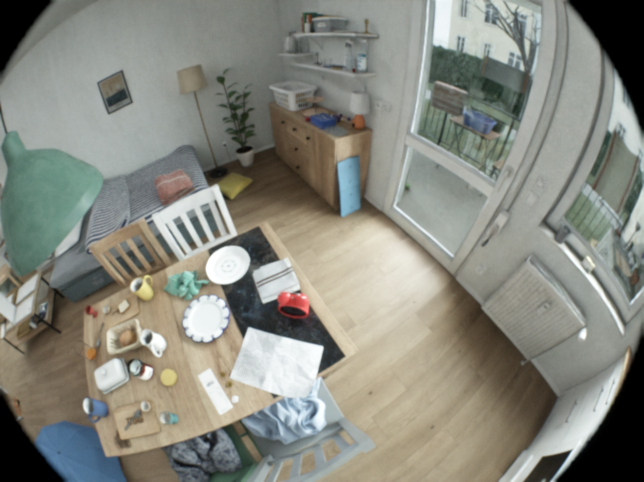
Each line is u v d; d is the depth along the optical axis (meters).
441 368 1.290
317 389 0.903
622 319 0.398
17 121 0.948
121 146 2.174
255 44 2.275
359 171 2.114
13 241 0.181
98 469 0.497
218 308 0.903
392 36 1.233
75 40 0.994
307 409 0.814
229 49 2.169
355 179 2.139
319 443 0.677
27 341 1.195
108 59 1.443
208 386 0.694
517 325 1.139
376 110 1.771
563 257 0.833
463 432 0.953
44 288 1.741
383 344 1.462
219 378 0.717
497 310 1.286
